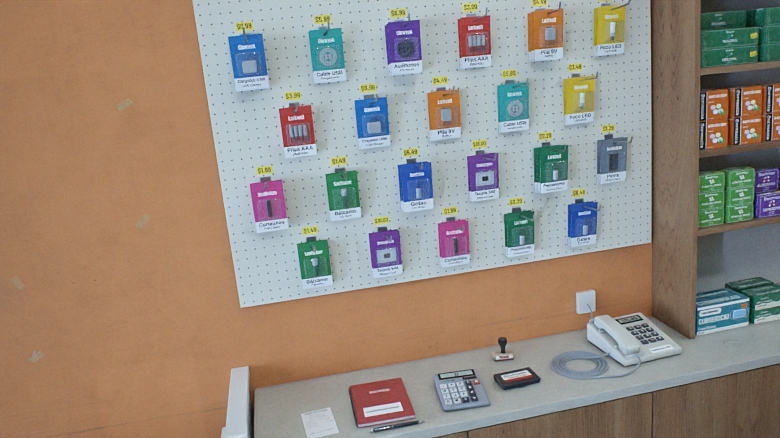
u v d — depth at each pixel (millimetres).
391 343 1913
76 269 1684
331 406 1712
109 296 1717
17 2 1522
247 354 1830
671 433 1727
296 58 1669
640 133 1914
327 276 1789
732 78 1945
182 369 1801
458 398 1654
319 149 1732
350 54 1694
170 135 1660
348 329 1876
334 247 1799
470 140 1812
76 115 1604
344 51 1690
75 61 1577
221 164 1688
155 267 1725
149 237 1705
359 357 1902
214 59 1629
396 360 1928
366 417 1619
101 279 1703
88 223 1666
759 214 1864
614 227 1964
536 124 1841
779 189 1904
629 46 1848
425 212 1831
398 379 1801
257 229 1699
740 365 1722
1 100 1561
